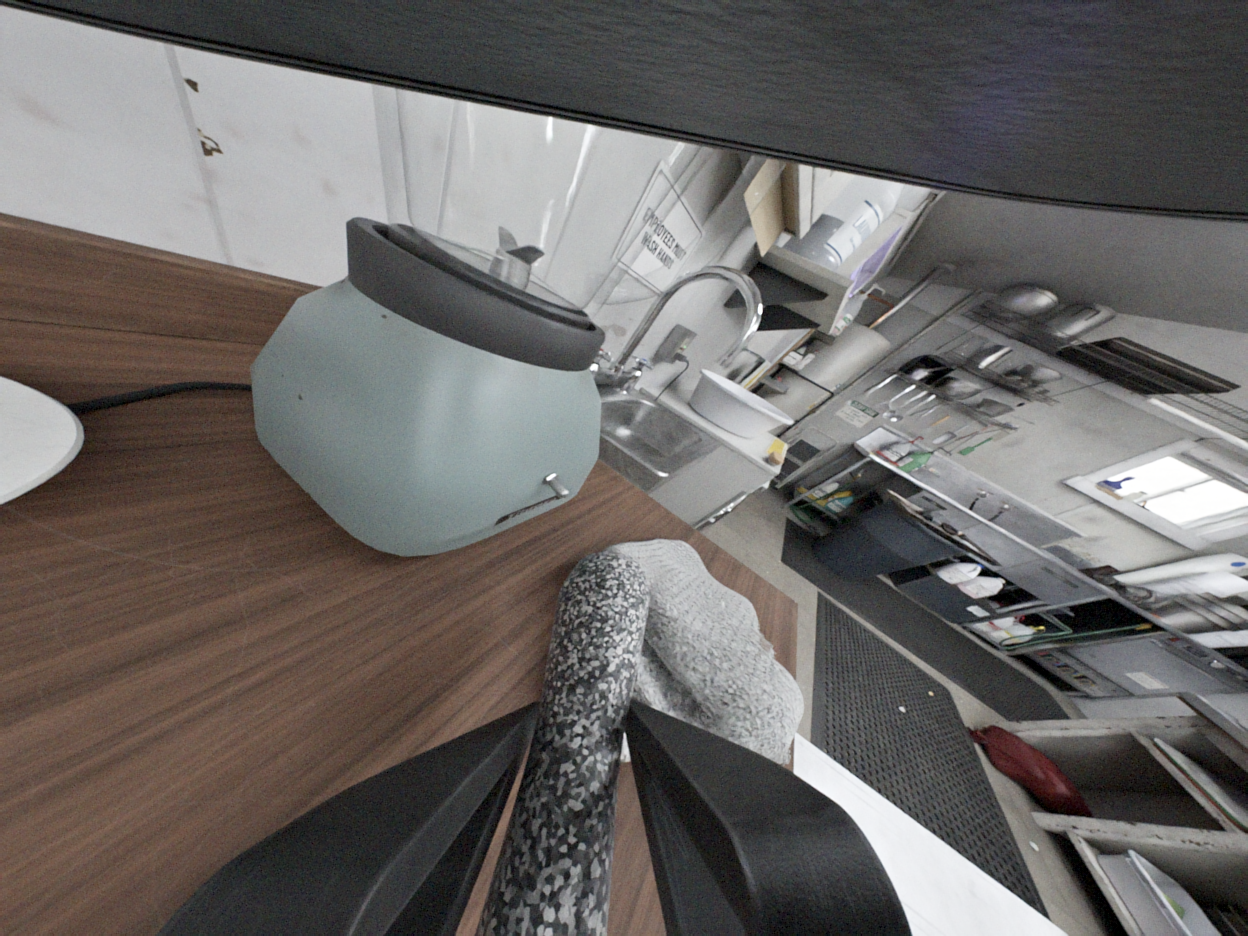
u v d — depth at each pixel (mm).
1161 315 1790
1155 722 1177
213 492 148
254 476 163
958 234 1618
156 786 84
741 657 151
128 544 120
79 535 116
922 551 1799
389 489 124
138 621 106
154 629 106
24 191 156
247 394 204
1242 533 1982
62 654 94
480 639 150
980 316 2173
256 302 228
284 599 128
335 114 196
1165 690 1976
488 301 104
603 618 100
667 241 482
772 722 124
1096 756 1319
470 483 136
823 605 1731
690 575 241
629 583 113
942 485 2635
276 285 228
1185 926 867
